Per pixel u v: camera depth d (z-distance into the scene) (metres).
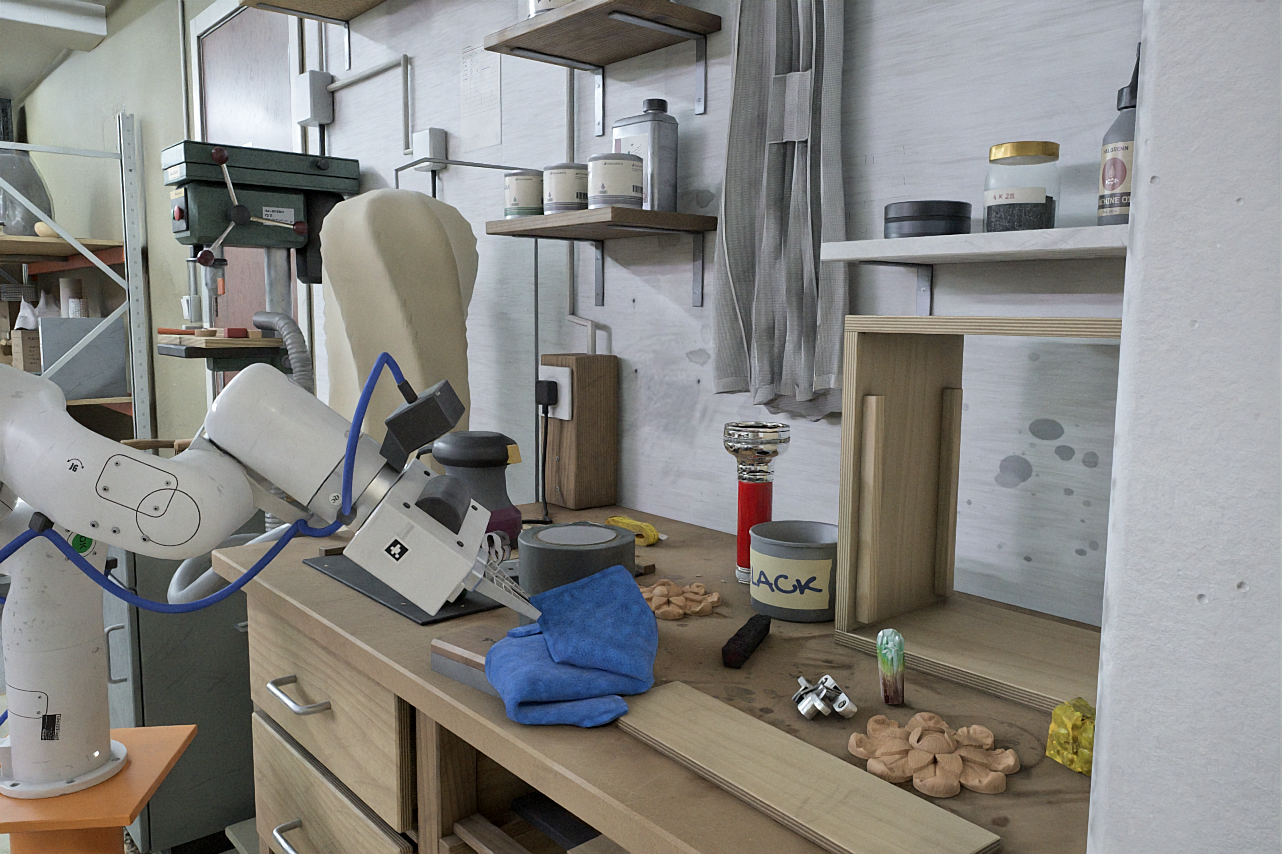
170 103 3.418
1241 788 0.371
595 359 1.542
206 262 1.985
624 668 0.774
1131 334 0.391
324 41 2.388
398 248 1.557
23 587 0.989
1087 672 0.828
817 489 1.289
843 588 0.924
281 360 2.206
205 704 1.981
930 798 0.640
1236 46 0.355
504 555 1.190
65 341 3.703
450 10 1.921
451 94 1.941
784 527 1.093
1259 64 0.350
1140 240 0.386
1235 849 0.374
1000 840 0.590
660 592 1.050
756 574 1.026
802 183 1.207
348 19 2.257
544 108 1.702
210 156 2.020
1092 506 1.008
